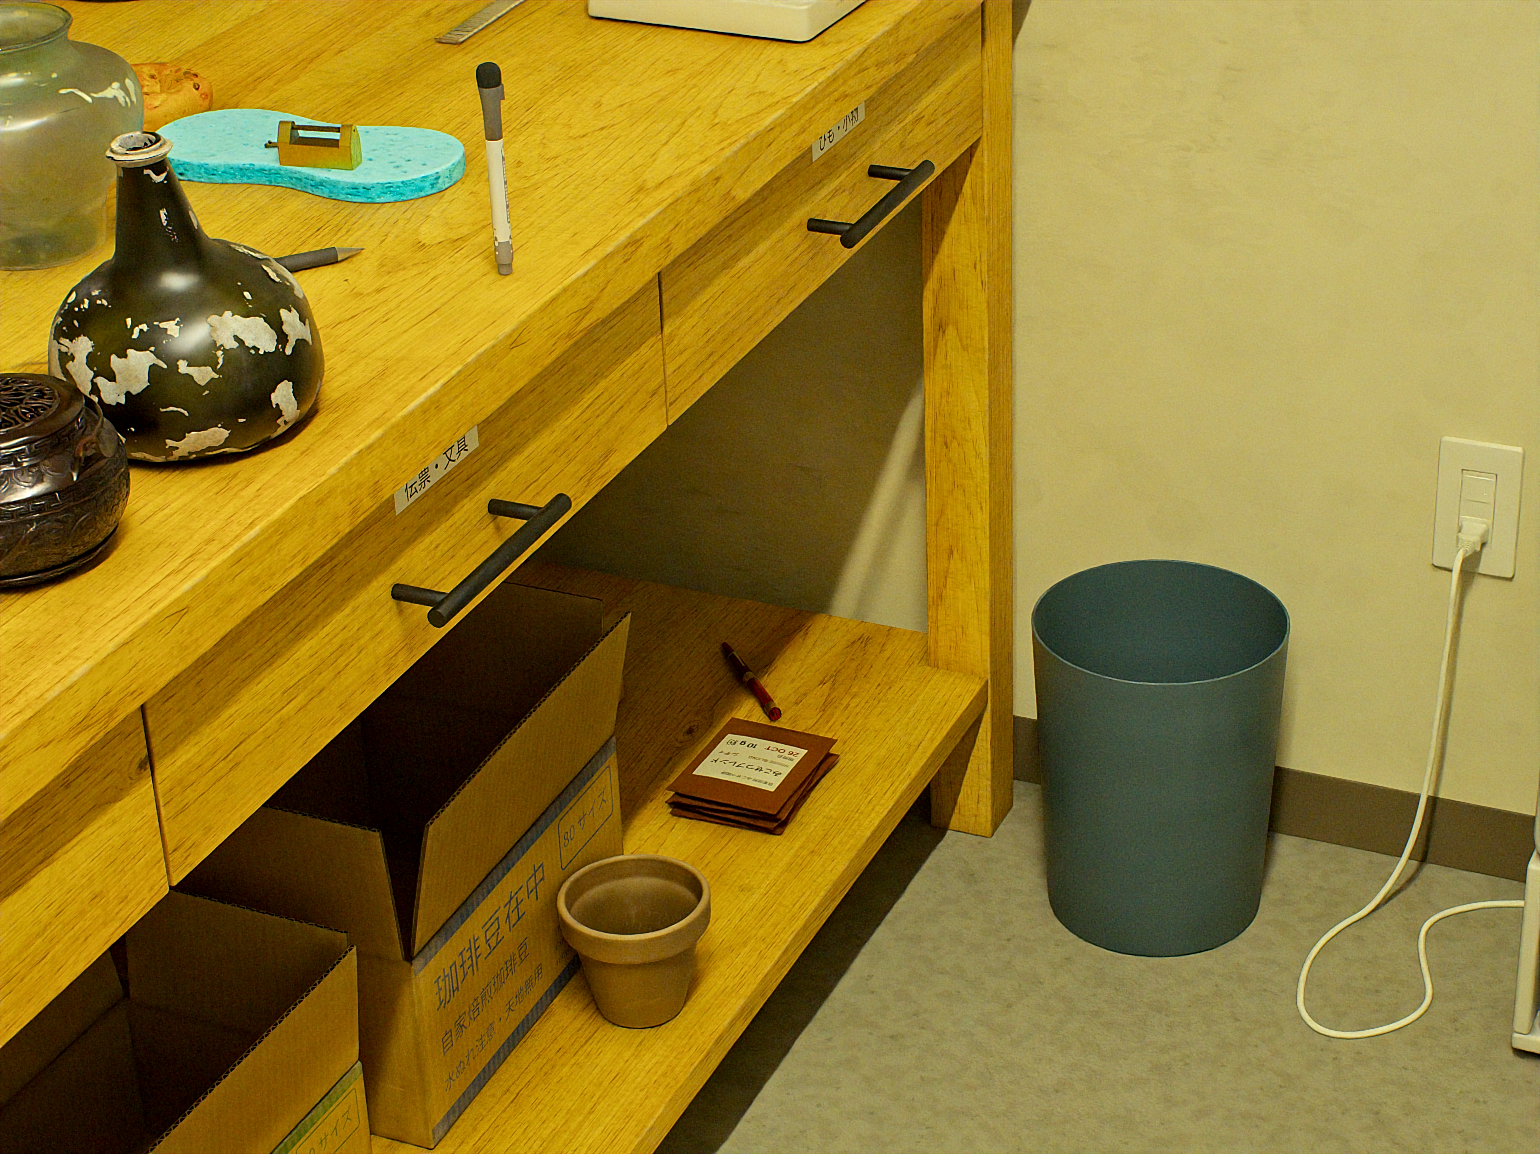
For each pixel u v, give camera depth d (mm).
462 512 1809
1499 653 2651
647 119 2074
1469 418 2565
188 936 2123
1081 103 2582
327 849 2094
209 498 1599
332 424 1672
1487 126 2446
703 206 1990
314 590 1671
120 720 1481
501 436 1838
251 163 1988
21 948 1478
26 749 1416
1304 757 2779
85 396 1550
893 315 2750
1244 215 2567
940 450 2667
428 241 1898
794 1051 2565
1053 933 2700
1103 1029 2576
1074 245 2644
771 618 2864
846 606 2914
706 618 2869
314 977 2086
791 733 2637
